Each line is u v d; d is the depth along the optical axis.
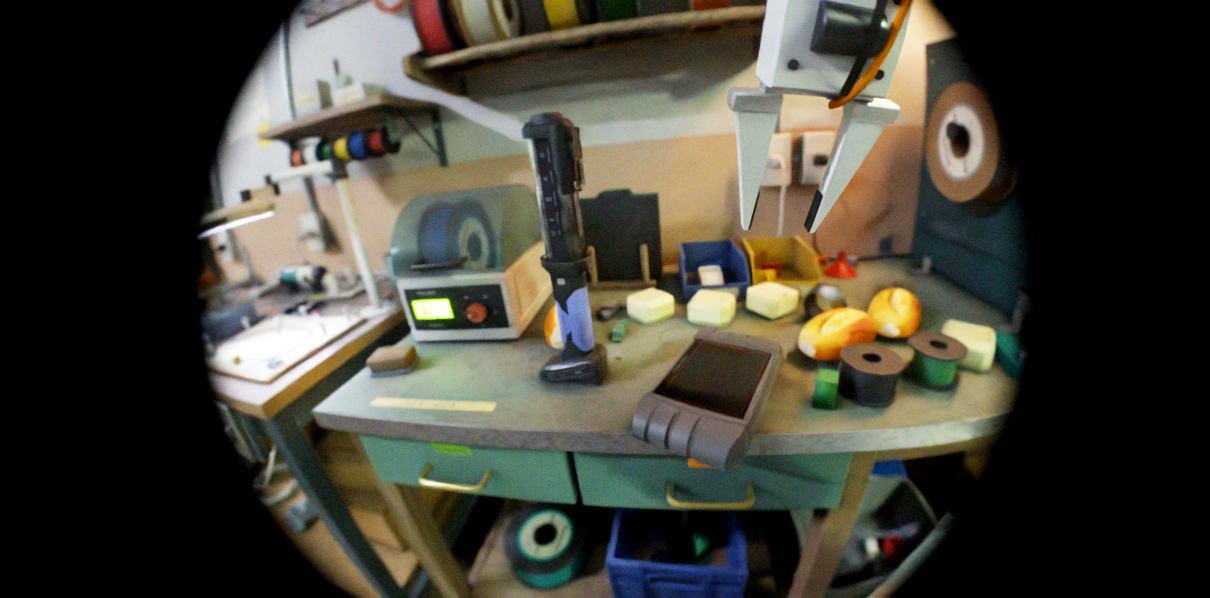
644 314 0.649
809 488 0.418
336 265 1.136
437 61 0.694
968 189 0.516
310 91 0.752
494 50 0.676
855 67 0.181
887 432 0.361
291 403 0.517
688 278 0.846
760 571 0.725
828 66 0.188
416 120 0.936
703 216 0.921
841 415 0.391
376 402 0.495
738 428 0.344
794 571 0.711
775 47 0.187
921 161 0.733
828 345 0.468
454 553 1.049
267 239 1.148
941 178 0.584
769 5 0.192
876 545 0.690
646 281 0.811
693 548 0.780
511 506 0.955
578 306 0.467
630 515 0.845
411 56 0.682
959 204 0.623
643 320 0.654
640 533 0.848
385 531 0.804
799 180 0.852
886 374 0.377
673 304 0.726
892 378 0.382
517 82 0.871
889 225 0.860
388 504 0.585
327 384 0.591
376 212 1.047
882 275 0.757
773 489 0.425
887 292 0.564
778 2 0.178
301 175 0.661
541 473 0.468
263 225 1.130
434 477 0.506
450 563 0.676
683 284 0.730
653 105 0.849
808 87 0.197
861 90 0.190
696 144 0.865
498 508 1.211
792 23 0.176
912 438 0.360
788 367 0.490
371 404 0.491
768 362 0.445
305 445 0.528
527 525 0.830
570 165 0.406
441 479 0.505
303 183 1.028
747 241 0.845
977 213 0.575
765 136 0.229
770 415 0.407
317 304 0.808
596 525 0.884
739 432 0.339
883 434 0.363
